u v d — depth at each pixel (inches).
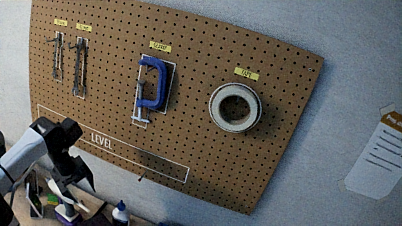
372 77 22.86
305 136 27.85
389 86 22.58
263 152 29.03
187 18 24.66
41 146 21.70
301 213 32.72
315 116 26.55
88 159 38.47
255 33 23.69
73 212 33.80
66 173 26.77
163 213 39.27
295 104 25.68
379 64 22.03
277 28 23.74
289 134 27.28
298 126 27.57
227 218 36.29
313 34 22.98
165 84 27.62
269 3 22.85
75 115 33.99
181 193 36.24
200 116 29.07
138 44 27.14
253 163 30.00
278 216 33.88
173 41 26.07
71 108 33.65
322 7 21.54
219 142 29.90
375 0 19.33
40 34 29.76
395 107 23.24
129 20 26.15
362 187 28.53
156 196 37.87
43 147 22.00
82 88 31.64
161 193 37.29
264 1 22.89
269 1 22.76
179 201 37.08
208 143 30.33
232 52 25.09
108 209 40.03
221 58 25.64
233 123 26.97
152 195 38.00
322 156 28.32
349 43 22.23
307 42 23.51
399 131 24.10
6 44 33.43
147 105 28.89
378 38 20.94
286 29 23.54
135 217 40.26
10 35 32.41
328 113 25.99
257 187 31.38
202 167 32.08
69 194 27.01
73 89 30.96
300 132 27.80
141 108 29.69
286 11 22.75
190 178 33.35
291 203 32.35
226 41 24.75
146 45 26.97
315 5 21.66
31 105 35.99
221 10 24.36
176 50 26.42
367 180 27.92
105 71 29.65
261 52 24.35
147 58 26.71
